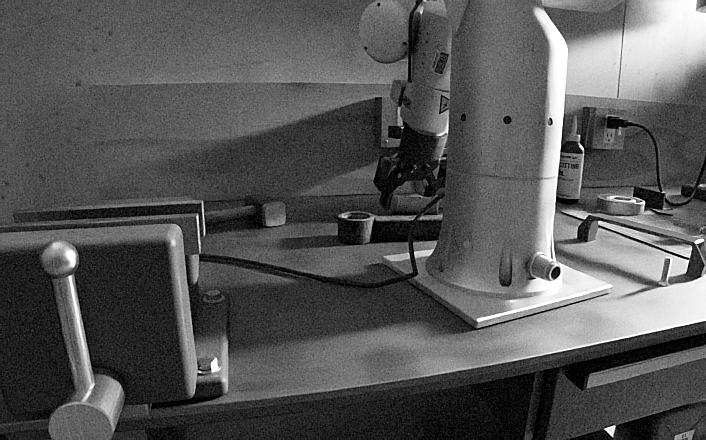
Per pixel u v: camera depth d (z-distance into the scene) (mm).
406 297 487
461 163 476
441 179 853
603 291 489
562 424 522
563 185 956
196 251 271
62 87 809
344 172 988
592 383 477
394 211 829
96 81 824
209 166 909
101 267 225
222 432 1085
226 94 883
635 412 558
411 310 457
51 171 840
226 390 311
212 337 362
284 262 585
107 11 797
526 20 411
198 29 851
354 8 920
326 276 542
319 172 973
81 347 211
